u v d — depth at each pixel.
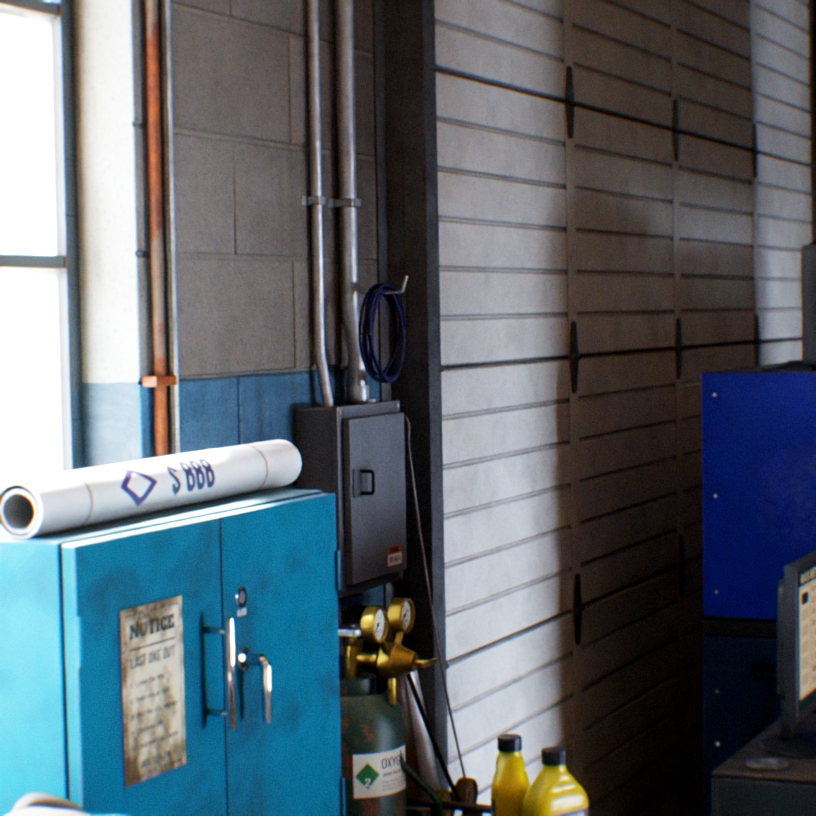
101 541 2.299
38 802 2.208
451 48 3.941
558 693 4.516
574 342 4.591
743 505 4.297
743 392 4.284
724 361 5.778
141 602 2.377
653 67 5.149
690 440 5.465
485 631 4.115
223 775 2.558
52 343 3.008
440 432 3.895
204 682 2.513
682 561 5.387
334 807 2.849
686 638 5.440
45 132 3.055
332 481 3.430
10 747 2.303
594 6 4.725
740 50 5.935
